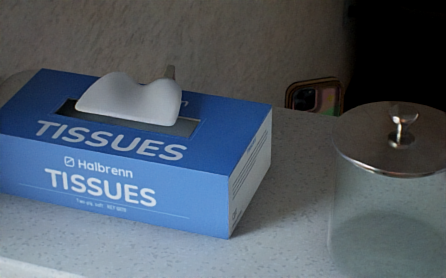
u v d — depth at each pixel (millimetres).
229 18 1799
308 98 1390
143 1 1410
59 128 857
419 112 781
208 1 1675
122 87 897
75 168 842
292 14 2229
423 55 2962
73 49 1225
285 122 983
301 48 2364
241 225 844
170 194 823
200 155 821
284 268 796
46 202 871
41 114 876
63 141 839
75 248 817
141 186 829
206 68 1724
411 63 2987
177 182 815
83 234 833
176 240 827
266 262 803
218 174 799
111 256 809
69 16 1199
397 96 3056
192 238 829
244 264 801
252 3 1920
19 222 847
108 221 849
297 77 2373
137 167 821
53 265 799
